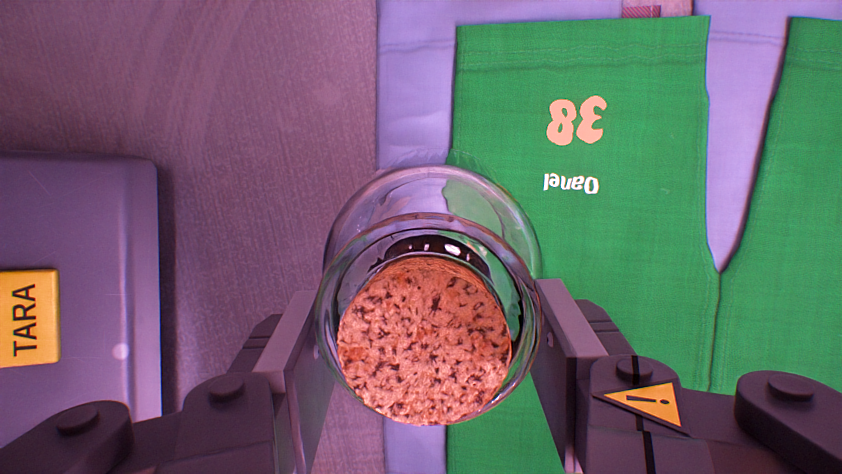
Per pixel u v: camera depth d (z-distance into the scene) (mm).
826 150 232
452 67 237
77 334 217
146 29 245
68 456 74
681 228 236
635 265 238
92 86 248
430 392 102
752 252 235
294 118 245
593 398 80
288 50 243
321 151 246
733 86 234
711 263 236
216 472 62
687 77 233
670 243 237
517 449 245
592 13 233
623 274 238
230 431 77
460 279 96
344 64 243
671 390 80
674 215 236
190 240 251
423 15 236
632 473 58
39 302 209
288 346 101
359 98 244
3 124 250
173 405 256
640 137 235
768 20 231
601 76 233
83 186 215
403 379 101
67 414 80
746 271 236
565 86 234
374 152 245
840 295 235
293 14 242
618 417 75
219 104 246
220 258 251
